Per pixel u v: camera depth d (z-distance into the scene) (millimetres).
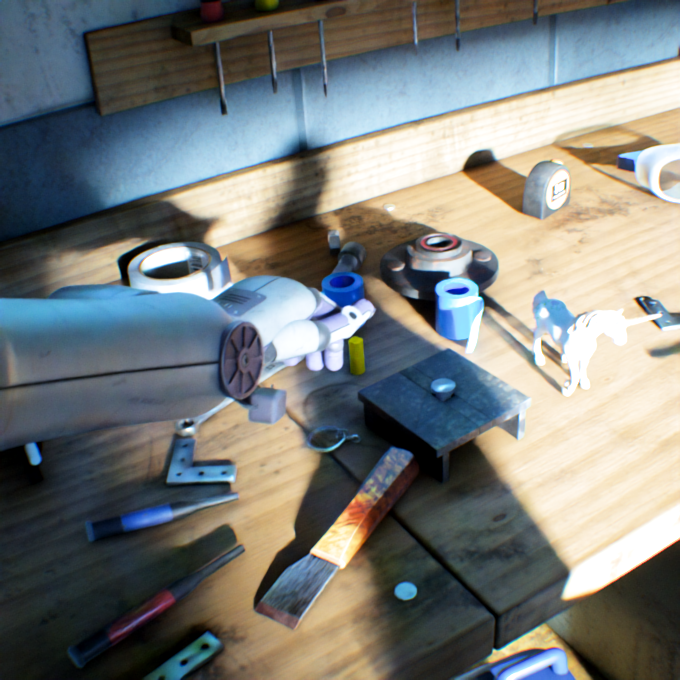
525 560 705
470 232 1187
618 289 1043
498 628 670
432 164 1326
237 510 775
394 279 1032
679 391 873
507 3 1273
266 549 734
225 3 1060
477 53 1314
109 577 716
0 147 1010
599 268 1087
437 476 788
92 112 1052
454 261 1020
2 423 358
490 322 1000
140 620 664
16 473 832
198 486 804
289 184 1212
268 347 665
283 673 629
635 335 960
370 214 1252
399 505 768
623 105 1485
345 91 1226
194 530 757
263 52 1111
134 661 644
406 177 1311
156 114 1097
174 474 813
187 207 1147
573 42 1401
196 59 1069
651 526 728
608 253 1118
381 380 849
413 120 1307
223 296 675
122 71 1027
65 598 699
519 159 1389
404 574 702
